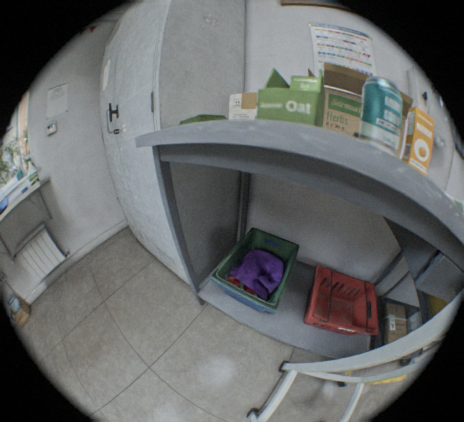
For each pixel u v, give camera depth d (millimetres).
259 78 443
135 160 450
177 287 855
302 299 614
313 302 453
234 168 194
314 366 228
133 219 870
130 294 748
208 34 191
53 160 441
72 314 440
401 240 166
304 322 495
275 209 791
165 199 338
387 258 475
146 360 420
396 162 56
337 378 220
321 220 660
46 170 404
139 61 187
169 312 700
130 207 780
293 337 455
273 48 303
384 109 62
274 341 575
